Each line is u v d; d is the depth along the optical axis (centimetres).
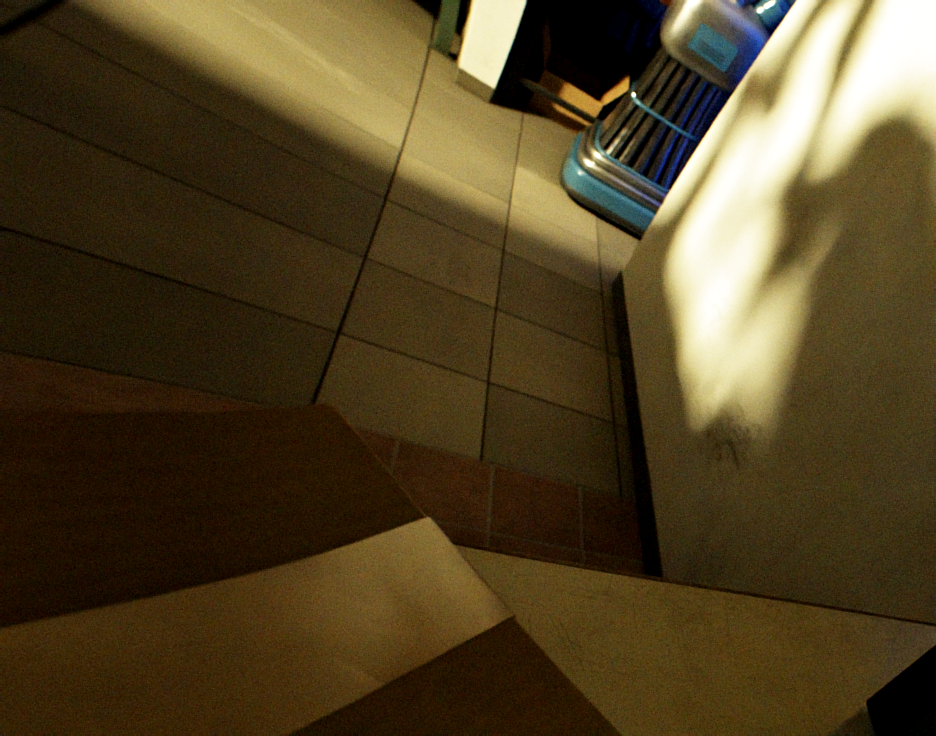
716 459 151.5
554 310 205.7
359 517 21.4
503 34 251.8
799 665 45.5
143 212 140.1
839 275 133.8
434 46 265.6
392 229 178.1
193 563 18.1
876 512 108.2
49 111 147.4
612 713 34.2
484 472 148.9
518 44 330.8
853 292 128.8
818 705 44.2
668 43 234.0
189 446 19.9
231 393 122.0
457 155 224.5
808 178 153.4
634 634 38.3
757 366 148.7
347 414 133.0
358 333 147.9
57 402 110.9
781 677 43.7
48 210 132.3
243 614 17.7
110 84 159.4
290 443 21.4
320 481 21.2
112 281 127.4
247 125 172.3
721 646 42.0
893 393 112.7
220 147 162.3
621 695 35.2
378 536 21.3
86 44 164.3
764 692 41.9
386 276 165.2
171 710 16.2
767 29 250.1
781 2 243.6
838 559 112.1
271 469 20.6
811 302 139.0
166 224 140.5
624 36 387.8
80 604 17.0
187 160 154.7
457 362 164.0
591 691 34.2
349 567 20.0
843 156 144.5
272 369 129.3
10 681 15.9
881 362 117.2
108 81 159.8
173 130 158.8
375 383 142.6
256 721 16.5
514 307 193.4
